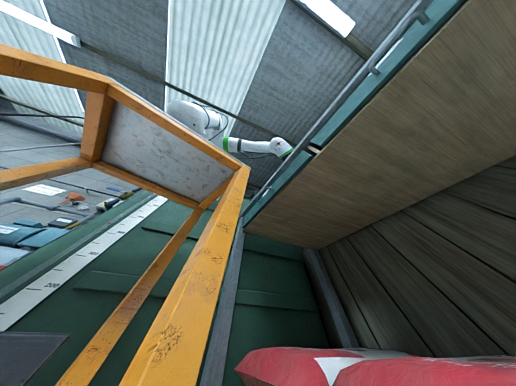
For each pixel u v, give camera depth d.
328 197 0.522
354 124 0.345
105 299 0.399
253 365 0.288
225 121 1.924
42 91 1.791
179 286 0.122
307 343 0.510
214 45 1.379
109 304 0.395
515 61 0.263
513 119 0.331
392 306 0.478
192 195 0.570
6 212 1.029
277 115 1.828
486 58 0.261
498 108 0.316
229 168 0.476
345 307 0.595
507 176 0.409
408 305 0.449
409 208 0.574
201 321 0.105
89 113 0.339
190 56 1.455
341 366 0.234
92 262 0.455
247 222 0.666
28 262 0.399
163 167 0.478
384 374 0.147
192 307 0.108
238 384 0.370
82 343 0.328
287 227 0.668
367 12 1.181
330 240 0.747
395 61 0.287
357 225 0.645
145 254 0.537
